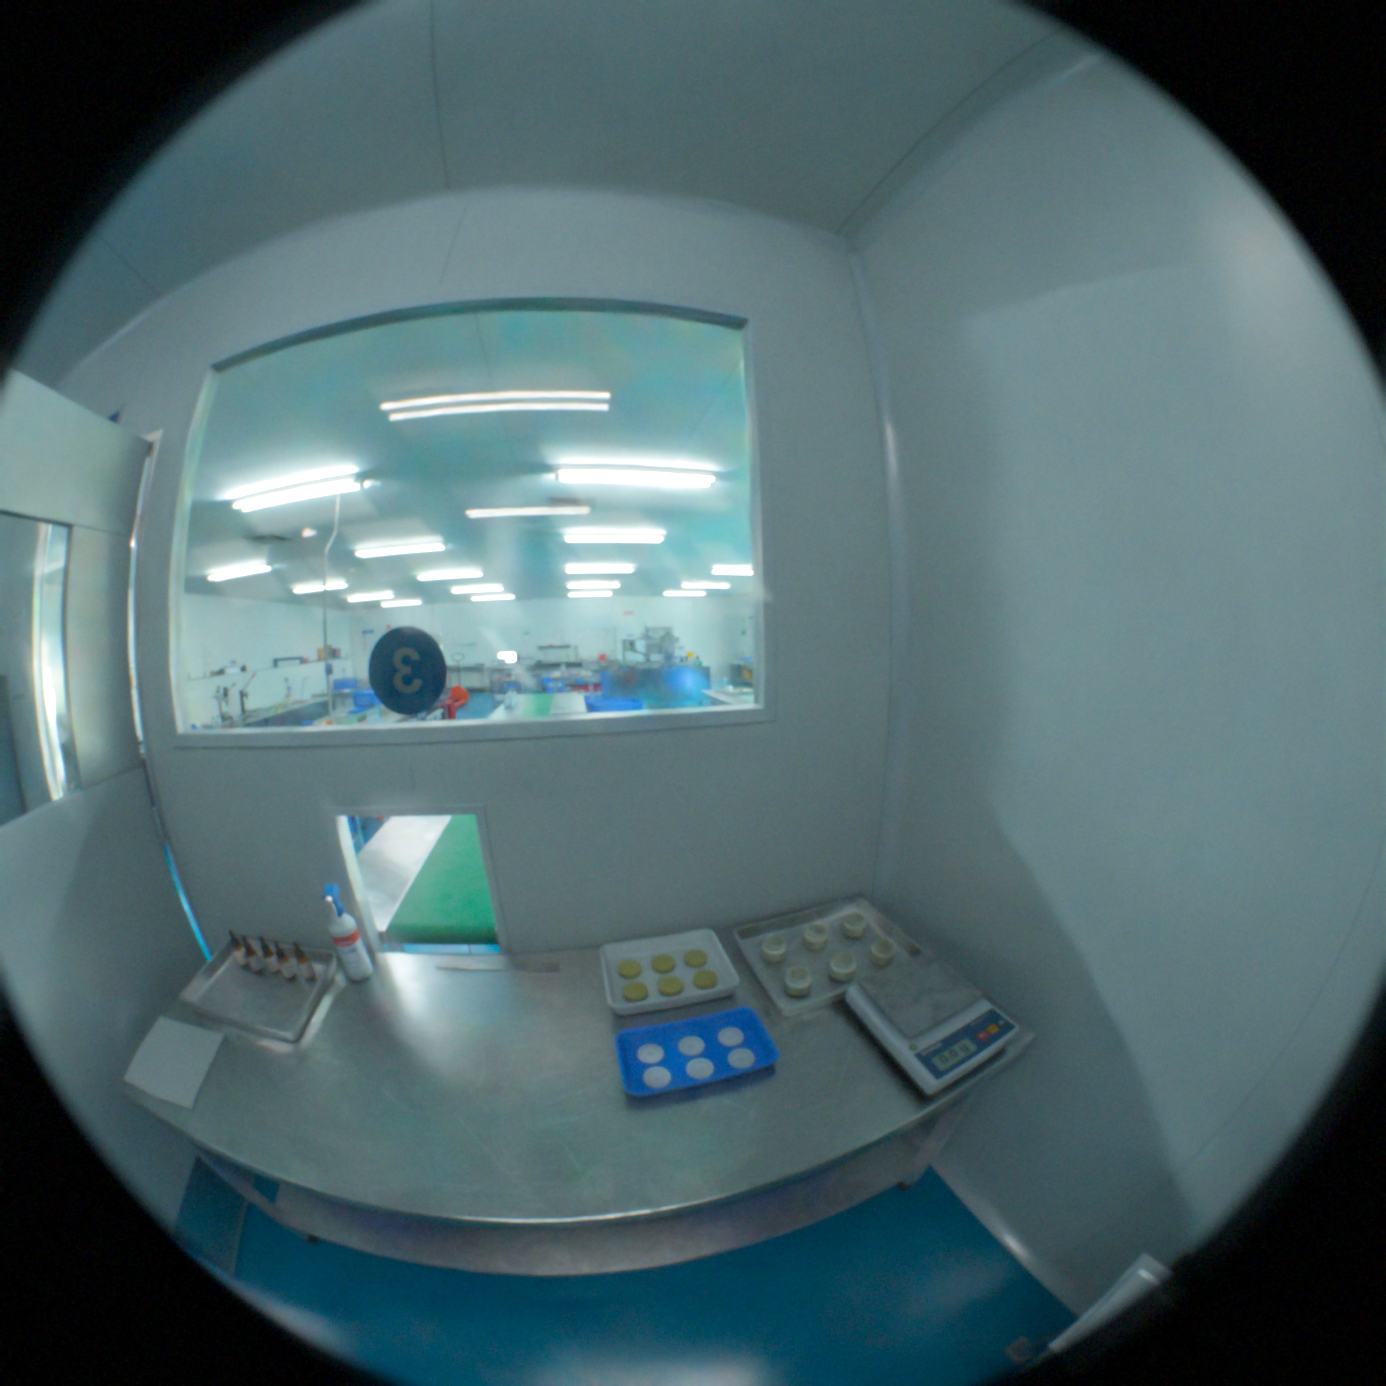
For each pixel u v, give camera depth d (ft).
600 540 17.345
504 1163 1.184
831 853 3.603
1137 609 1.561
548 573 26.800
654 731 3.068
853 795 3.593
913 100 1.008
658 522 15.662
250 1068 1.074
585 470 9.789
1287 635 0.702
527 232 2.312
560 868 2.984
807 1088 1.728
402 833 4.635
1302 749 0.615
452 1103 1.474
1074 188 0.826
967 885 2.796
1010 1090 1.895
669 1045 2.099
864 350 3.214
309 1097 1.127
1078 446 1.724
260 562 12.965
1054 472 1.937
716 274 2.784
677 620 45.747
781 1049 2.039
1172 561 1.310
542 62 0.800
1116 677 1.724
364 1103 1.265
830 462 3.222
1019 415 2.073
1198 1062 0.662
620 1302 1.093
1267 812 0.776
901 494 3.348
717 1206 1.902
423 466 8.352
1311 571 0.518
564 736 2.905
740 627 47.363
